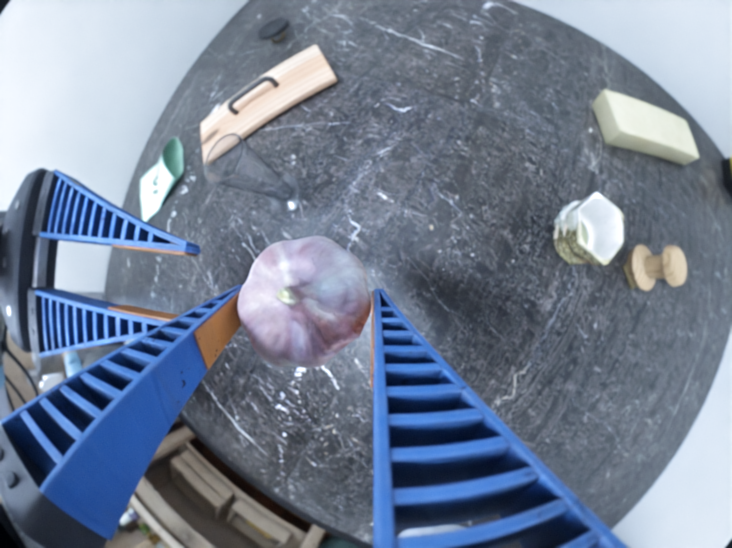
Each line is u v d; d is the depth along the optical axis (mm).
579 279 231
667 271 141
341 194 298
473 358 257
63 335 61
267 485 314
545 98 241
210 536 771
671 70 124
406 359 67
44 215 56
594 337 222
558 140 239
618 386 206
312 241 97
